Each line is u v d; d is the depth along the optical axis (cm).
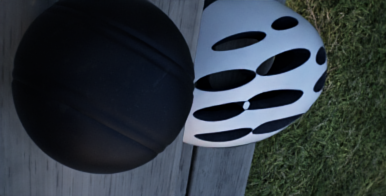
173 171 30.7
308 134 168.4
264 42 58.4
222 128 59.2
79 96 17.3
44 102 17.6
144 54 18.0
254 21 59.2
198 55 56.9
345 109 176.3
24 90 18.1
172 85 18.6
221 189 82.7
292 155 168.7
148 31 18.3
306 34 62.6
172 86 18.6
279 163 164.4
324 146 177.7
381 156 207.4
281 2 73.3
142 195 30.0
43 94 17.6
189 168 76.5
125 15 18.2
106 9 18.2
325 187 189.5
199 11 26.9
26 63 18.1
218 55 56.8
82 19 17.9
